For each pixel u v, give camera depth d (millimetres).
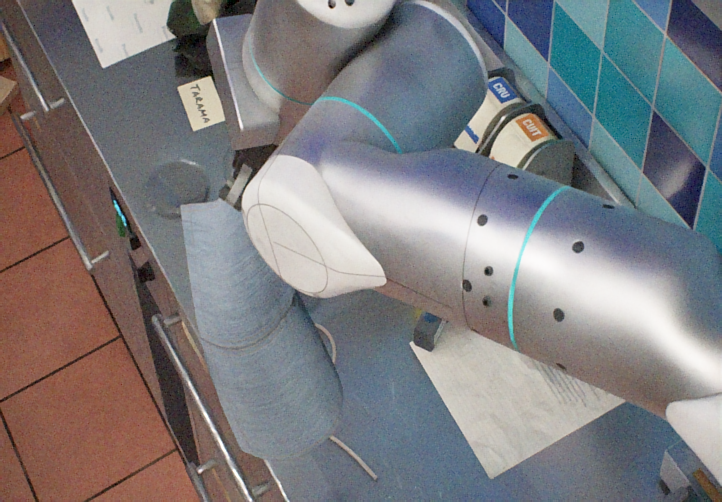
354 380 1710
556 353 833
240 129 1066
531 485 1612
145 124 1989
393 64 977
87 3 2137
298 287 974
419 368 1717
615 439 1644
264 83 1061
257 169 1184
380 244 896
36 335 2900
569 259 815
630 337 789
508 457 1635
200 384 2018
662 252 794
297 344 1426
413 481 1622
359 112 952
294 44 1000
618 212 830
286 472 1636
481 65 1012
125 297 2453
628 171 1767
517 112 1797
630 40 1644
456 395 1690
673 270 785
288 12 981
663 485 1605
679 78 1577
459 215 862
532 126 1777
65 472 2699
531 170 1765
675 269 785
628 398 818
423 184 883
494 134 1799
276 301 1383
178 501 2650
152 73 2051
